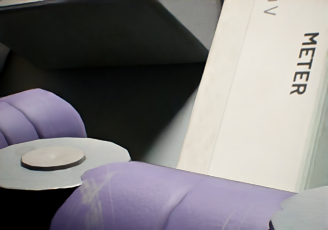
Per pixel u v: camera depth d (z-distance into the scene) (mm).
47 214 71
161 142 405
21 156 80
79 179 72
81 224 67
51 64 487
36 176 74
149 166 75
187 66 420
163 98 420
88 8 381
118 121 435
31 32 439
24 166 77
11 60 541
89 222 67
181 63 424
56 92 487
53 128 110
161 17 367
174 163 392
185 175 72
